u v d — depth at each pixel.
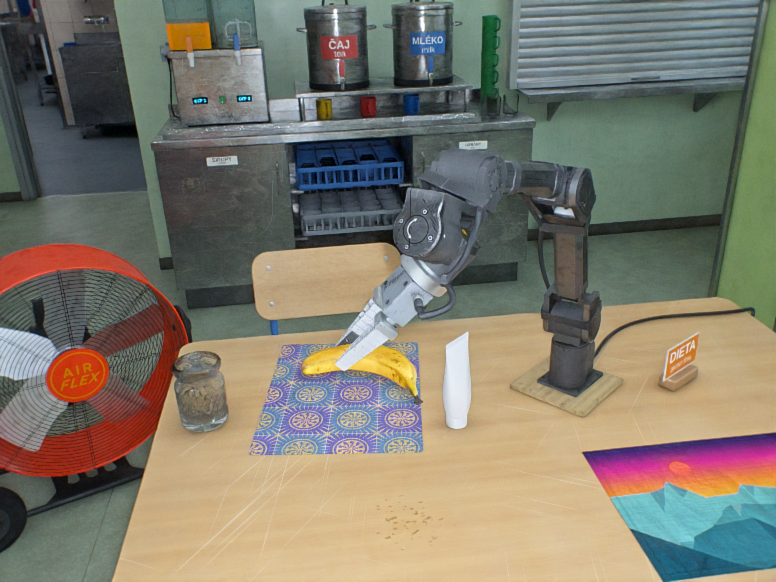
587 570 0.888
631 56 3.736
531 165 0.906
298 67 3.567
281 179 3.169
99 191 5.370
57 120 8.158
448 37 3.230
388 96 3.669
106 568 1.925
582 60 3.707
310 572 0.898
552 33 3.637
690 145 4.044
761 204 2.387
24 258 1.997
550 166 0.956
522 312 3.273
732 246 2.565
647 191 4.121
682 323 1.487
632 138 3.976
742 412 1.189
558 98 3.589
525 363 1.355
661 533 0.941
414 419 1.194
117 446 2.231
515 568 0.894
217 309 3.400
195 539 0.957
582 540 0.934
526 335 1.458
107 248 4.221
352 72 3.198
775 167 2.304
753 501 0.992
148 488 1.055
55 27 7.270
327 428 1.178
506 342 1.433
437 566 0.900
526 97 3.796
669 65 3.785
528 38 3.634
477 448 1.119
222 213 3.192
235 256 3.283
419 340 1.452
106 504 2.158
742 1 3.721
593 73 3.746
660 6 3.670
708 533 0.939
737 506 0.984
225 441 1.155
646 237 4.124
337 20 3.092
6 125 4.960
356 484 1.048
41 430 2.112
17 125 4.996
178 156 3.064
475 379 1.307
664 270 3.672
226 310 3.386
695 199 4.187
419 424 1.180
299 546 0.939
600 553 0.913
